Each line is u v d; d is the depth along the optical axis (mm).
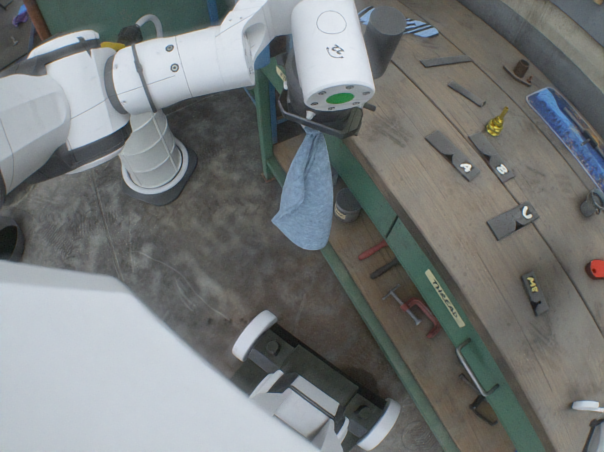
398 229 714
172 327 1335
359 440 1068
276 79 949
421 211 610
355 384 1093
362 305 1242
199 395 60
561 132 721
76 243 1468
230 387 67
